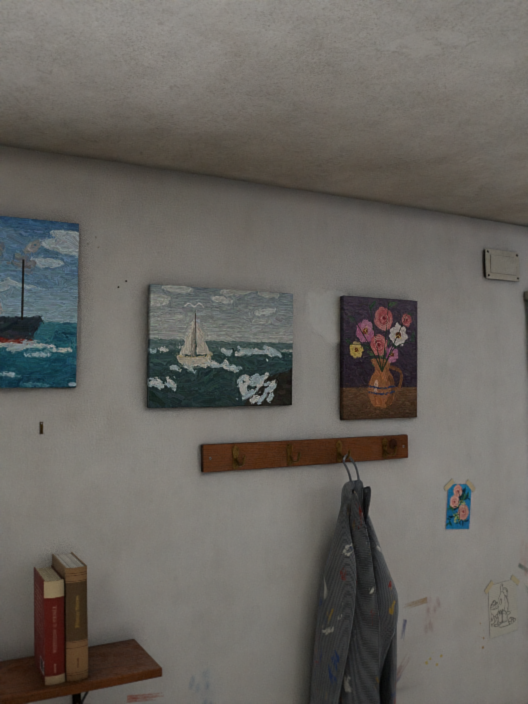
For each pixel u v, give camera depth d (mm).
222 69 1169
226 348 1715
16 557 1468
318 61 1144
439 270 2109
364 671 1707
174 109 1334
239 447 1725
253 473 1757
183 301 1662
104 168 1618
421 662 1983
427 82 1224
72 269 1539
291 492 1808
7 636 1448
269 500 1775
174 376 1648
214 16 1000
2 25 1009
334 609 1731
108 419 1586
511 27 1032
